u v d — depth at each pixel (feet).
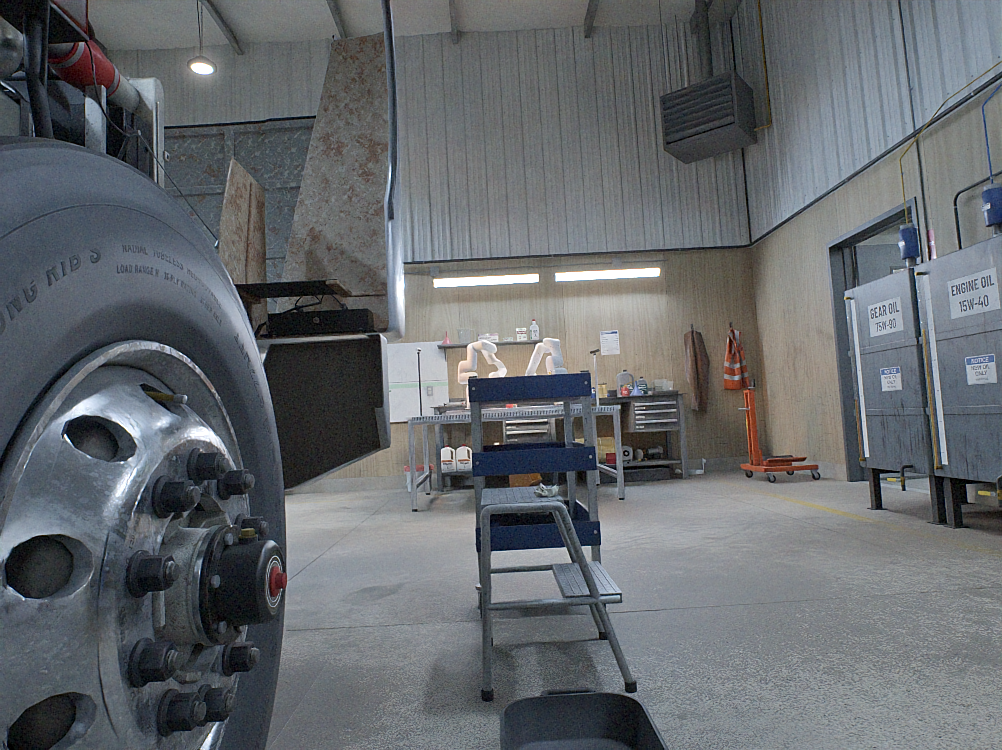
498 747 4.736
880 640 6.400
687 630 7.051
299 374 7.246
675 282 25.383
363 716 5.363
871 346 13.689
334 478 24.702
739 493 18.067
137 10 23.428
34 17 4.301
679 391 25.063
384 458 24.775
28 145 2.004
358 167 8.989
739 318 25.298
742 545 11.241
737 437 24.949
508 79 26.011
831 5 18.866
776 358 23.761
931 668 5.653
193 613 2.385
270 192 11.278
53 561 1.981
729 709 5.128
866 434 14.033
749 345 25.221
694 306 25.318
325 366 7.231
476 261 25.378
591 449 8.022
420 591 9.332
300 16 24.481
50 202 2.006
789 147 21.992
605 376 25.083
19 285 1.819
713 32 26.232
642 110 25.962
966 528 11.514
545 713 4.804
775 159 23.088
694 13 25.565
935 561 9.342
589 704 4.820
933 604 7.406
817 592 8.176
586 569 5.645
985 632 6.422
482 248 25.482
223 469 2.621
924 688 5.270
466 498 20.441
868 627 6.792
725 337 25.237
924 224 15.263
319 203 8.960
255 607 2.462
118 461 2.221
